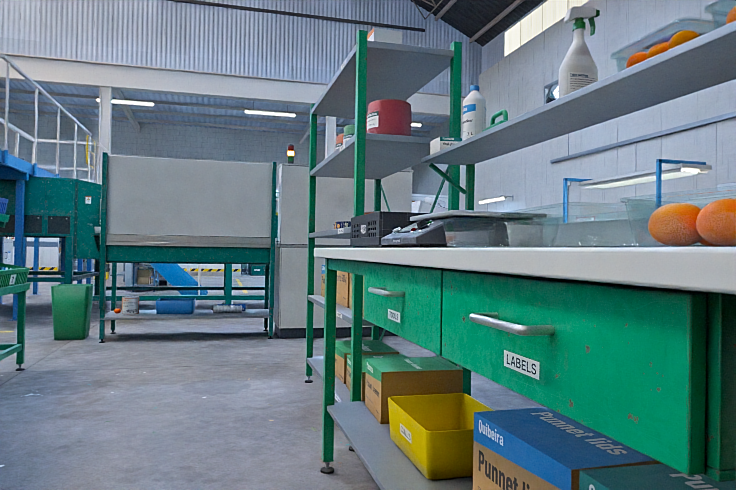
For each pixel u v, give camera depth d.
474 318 0.787
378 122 2.546
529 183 14.340
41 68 14.118
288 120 19.989
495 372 0.820
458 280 0.952
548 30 13.642
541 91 13.887
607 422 0.585
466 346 0.917
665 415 0.510
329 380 2.159
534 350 0.721
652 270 0.491
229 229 5.250
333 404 2.162
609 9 11.508
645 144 10.462
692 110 9.436
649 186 10.344
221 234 5.231
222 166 5.237
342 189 5.524
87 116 19.314
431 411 1.830
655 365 0.523
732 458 0.484
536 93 14.105
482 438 1.284
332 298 2.164
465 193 2.340
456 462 1.477
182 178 5.146
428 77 2.835
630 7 10.918
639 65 1.124
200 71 14.983
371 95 3.182
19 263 6.375
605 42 11.608
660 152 10.102
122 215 5.015
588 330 0.618
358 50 2.414
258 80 15.479
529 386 0.731
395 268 1.290
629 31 10.931
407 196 5.694
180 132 20.868
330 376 2.160
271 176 5.351
